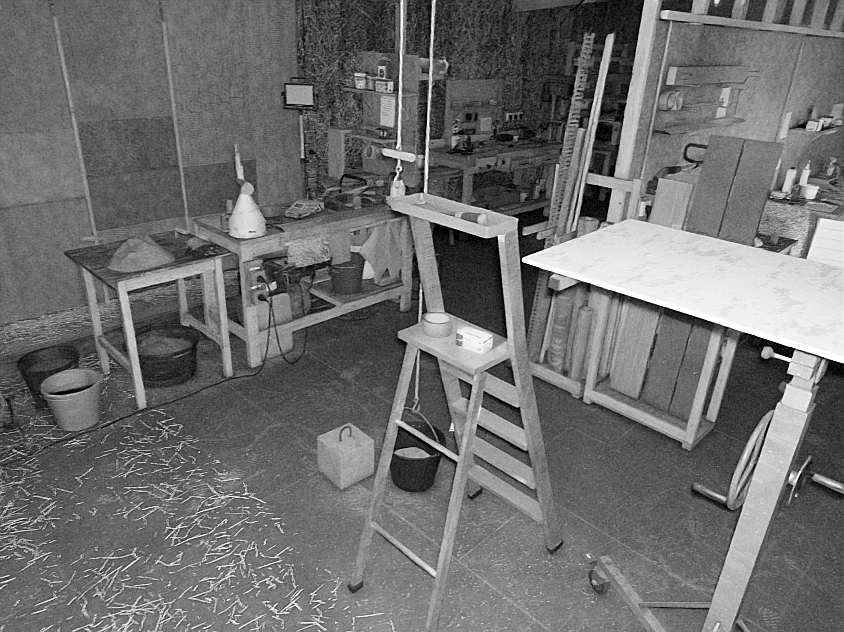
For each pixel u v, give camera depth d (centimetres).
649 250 163.4
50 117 404.5
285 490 290.6
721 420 359.5
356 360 408.3
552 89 752.8
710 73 371.5
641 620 213.9
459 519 277.6
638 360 361.9
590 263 152.0
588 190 821.1
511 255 174.7
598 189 911.4
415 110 425.0
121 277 314.0
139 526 266.3
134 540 259.0
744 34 403.2
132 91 434.3
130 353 331.8
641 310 354.8
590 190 820.6
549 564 255.8
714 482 308.0
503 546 263.8
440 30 624.0
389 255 433.1
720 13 821.5
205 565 248.4
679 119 374.9
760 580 252.3
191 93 462.5
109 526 265.6
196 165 483.0
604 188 839.6
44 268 431.3
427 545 262.7
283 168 539.5
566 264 150.6
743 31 400.5
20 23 377.1
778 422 147.8
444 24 632.3
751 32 410.3
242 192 360.4
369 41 567.6
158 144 459.5
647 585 247.8
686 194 325.2
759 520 157.8
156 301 481.4
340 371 394.3
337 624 226.0
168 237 375.6
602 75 344.8
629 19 866.4
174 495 284.6
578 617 232.8
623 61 867.8
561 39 766.6
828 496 301.7
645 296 134.0
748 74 414.8
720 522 282.3
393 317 472.5
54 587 236.0
